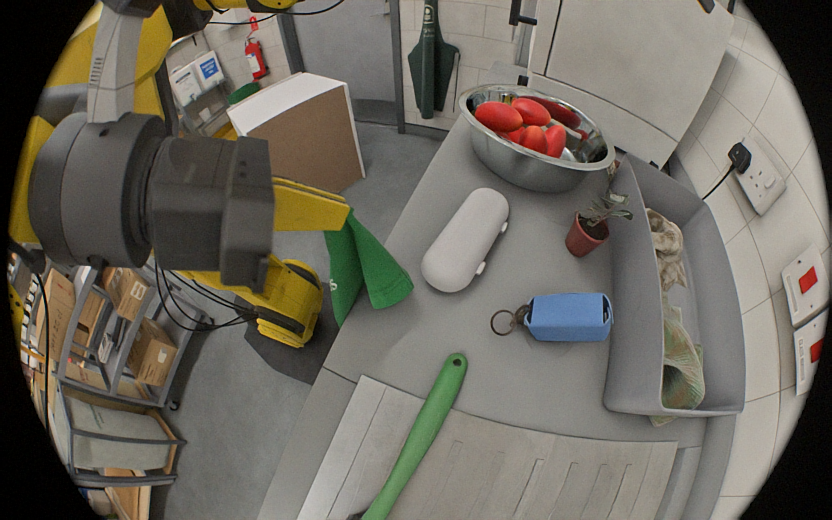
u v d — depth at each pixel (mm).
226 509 562
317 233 1445
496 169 367
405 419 212
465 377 236
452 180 379
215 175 90
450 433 204
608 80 333
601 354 237
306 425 206
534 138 310
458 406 220
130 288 580
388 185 1640
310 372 885
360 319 269
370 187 1634
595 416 199
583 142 385
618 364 205
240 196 87
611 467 159
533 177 332
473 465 185
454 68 1352
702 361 173
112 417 362
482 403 221
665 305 249
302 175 1308
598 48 289
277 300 495
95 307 882
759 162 107
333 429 206
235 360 1033
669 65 217
